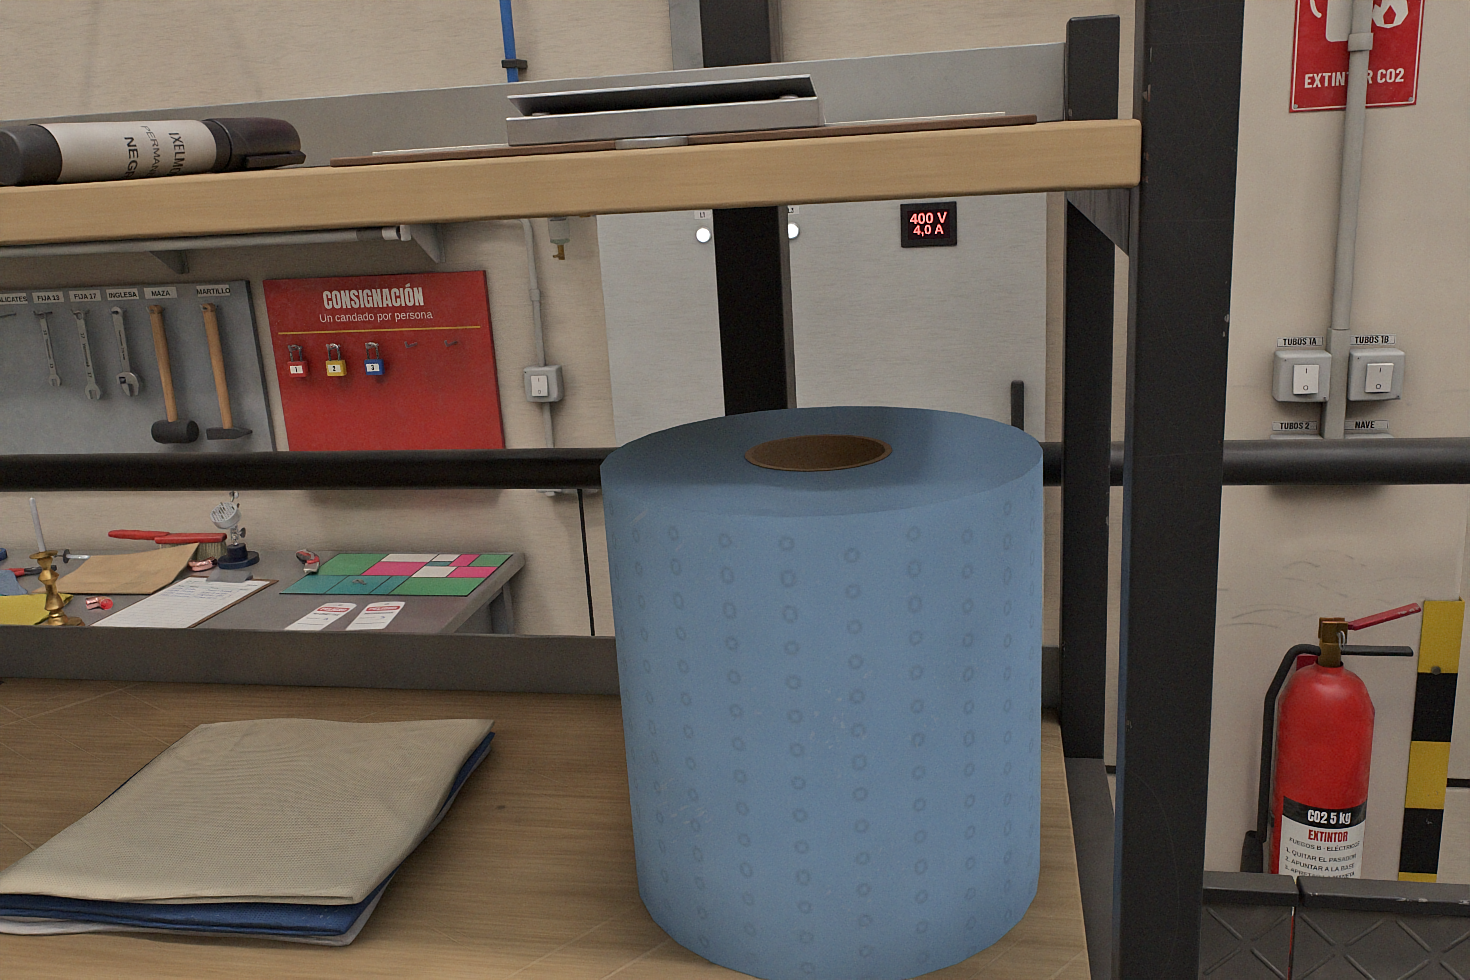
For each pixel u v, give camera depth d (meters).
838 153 0.349
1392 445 0.714
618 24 2.436
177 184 0.390
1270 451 0.725
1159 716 0.379
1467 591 2.423
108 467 0.876
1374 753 2.036
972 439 0.565
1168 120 0.333
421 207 0.377
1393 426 1.893
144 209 0.395
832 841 0.502
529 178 0.368
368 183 0.378
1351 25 1.756
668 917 0.557
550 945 0.559
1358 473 0.716
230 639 0.855
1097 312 0.664
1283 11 1.769
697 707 0.506
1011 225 2.147
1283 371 1.859
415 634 0.826
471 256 2.623
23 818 0.699
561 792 0.691
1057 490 2.522
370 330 2.693
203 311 2.715
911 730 0.493
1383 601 1.967
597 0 2.431
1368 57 1.740
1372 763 2.042
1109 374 0.672
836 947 0.515
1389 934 0.841
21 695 0.868
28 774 0.751
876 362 2.257
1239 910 0.857
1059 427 2.486
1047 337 2.443
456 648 0.823
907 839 0.504
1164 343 0.349
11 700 0.860
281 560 2.821
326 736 0.725
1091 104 0.636
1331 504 1.942
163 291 2.762
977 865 0.524
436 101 0.725
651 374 2.344
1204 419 0.353
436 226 2.615
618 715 0.781
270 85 2.604
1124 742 0.386
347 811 0.625
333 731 0.733
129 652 0.874
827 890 0.508
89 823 0.632
